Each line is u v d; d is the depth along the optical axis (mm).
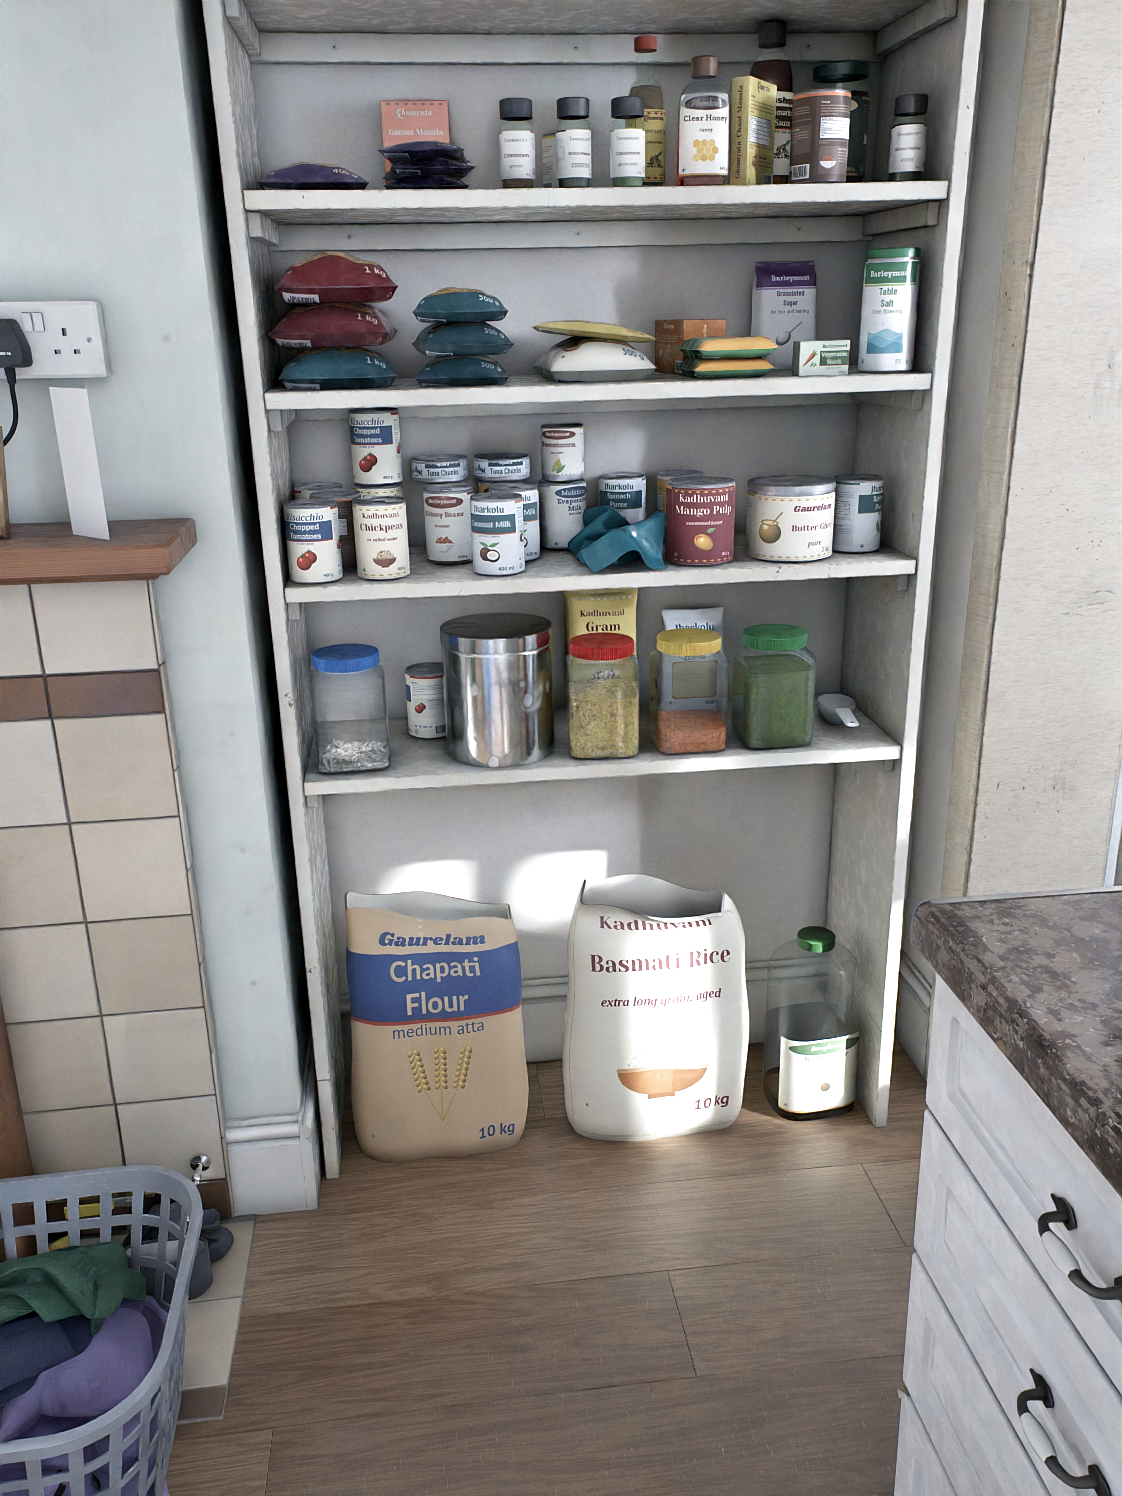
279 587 1714
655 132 1741
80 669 1637
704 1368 1673
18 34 1422
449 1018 1998
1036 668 1954
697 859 2265
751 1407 1615
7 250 1492
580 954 2014
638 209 1674
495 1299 1794
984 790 2016
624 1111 2091
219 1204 1939
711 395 1701
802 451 2037
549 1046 2341
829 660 2165
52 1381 1464
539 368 1845
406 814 2167
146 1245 1814
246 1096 1916
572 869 2241
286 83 1775
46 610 1606
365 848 2179
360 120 1801
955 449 2028
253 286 1603
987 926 917
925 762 2221
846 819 2188
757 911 2316
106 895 1746
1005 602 1911
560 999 2313
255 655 1742
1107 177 1720
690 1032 2058
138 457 1586
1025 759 2006
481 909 2068
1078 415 1826
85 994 1793
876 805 2038
